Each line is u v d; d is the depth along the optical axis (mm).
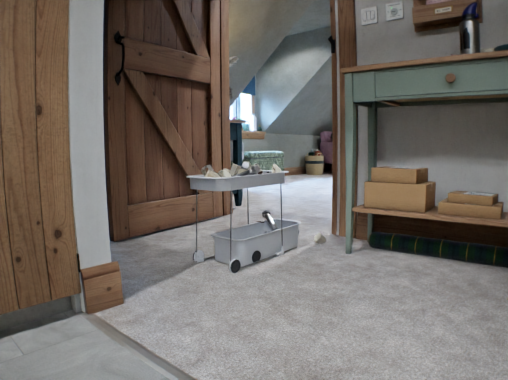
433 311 973
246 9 3332
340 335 874
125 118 1830
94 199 1004
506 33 1309
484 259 1326
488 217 1230
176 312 1022
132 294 1149
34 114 859
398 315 965
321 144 6577
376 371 712
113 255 1589
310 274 1332
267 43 3922
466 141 1468
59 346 807
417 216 1367
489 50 1221
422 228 1616
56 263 929
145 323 949
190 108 2210
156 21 1936
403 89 1343
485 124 1409
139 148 1917
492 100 1337
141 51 1843
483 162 1430
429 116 1561
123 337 863
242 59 3945
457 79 1208
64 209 939
